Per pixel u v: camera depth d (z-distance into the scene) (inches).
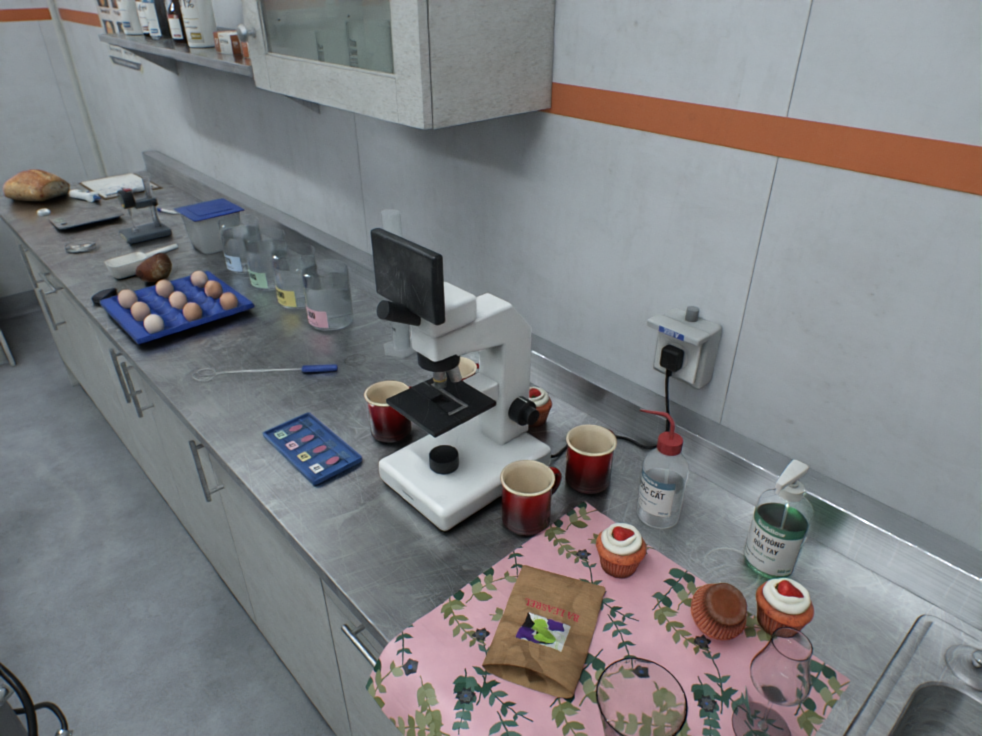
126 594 82.93
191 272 79.41
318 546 42.01
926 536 38.41
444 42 40.72
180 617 80.00
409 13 39.34
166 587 83.85
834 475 42.73
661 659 35.11
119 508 96.04
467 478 44.58
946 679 34.05
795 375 42.26
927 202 33.51
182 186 107.93
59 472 102.87
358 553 41.51
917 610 37.79
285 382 58.49
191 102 99.36
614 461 49.15
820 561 40.90
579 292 53.77
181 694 71.56
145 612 80.62
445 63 41.34
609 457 44.61
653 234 46.45
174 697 71.27
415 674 34.45
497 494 44.91
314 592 49.62
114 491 99.14
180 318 66.91
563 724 32.10
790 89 36.41
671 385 50.10
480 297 43.14
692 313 44.86
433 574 40.07
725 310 44.35
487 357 44.95
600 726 32.03
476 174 57.91
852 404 40.16
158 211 99.04
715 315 45.06
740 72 38.07
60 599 82.29
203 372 59.94
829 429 41.85
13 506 96.43
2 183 138.50
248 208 91.14
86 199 103.22
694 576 39.84
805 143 36.78
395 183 67.50
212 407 55.21
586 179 49.11
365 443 51.03
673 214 44.69
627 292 50.05
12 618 79.91
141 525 93.13
